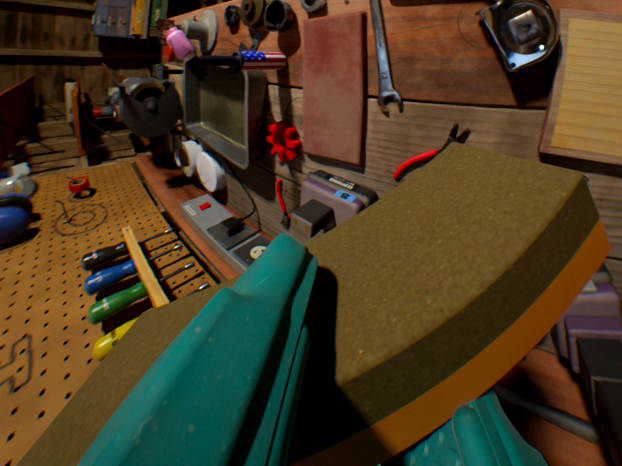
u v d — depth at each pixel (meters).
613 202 0.147
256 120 0.436
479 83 0.258
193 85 0.596
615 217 0.142
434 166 0.068
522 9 0.207
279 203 0.441
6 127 0.487
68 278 0.205
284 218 0.421
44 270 0.198
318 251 0.057
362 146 0.338
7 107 0.512
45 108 0.984
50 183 0.413
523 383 0.121
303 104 0.403
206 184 0.559
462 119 0.267
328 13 0.389
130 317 0.188
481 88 0.256
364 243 0.051
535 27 0.195
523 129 0.223
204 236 0.403
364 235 0.054
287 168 0.429
